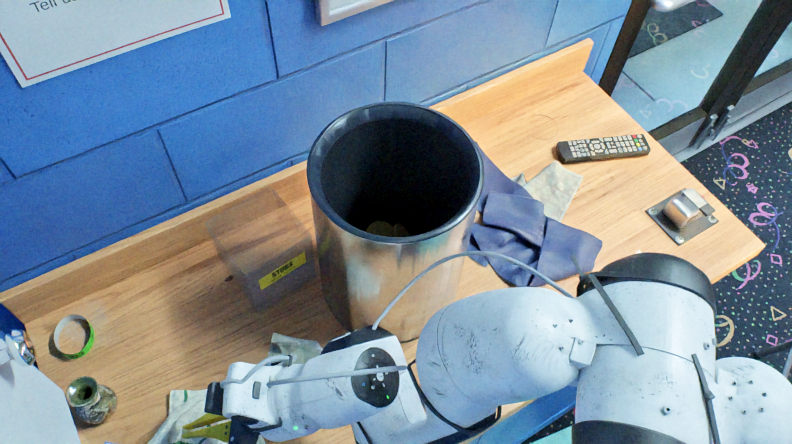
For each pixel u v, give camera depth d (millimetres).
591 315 569
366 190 1112
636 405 506
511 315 557
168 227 1136
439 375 628
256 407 766
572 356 550
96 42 819
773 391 546
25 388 579
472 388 597
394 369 686
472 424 670
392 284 935
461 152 951
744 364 569
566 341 550
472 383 592
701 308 552
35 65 797
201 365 1091
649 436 492
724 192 2503
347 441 1032
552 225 1260
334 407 730
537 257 1237
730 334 2166
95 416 997
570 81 1513
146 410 1045
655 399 505
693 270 568
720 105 2438
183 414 969
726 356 2121
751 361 573
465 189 973
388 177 1099
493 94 1392
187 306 1150
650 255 582
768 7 2044
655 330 532
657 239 1276
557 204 1309
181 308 1148
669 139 2403
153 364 1088
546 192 1324
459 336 598
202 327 1130
